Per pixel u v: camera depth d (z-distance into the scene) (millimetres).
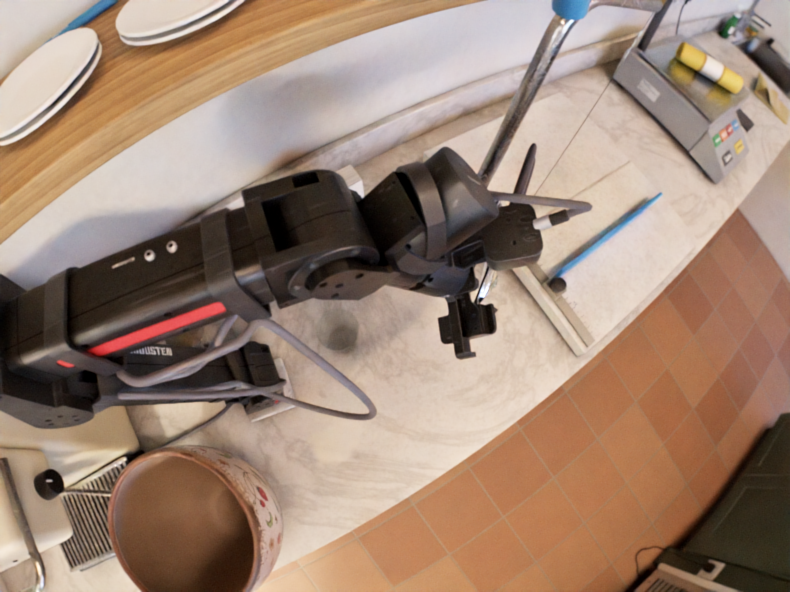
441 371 599
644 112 831
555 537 1245
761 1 1043
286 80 494
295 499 524
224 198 620
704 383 1453
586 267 628
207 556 437
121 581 446
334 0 234
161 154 465
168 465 437
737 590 705
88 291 188
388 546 1245
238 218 218
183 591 346
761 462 1133
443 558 1227
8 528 206
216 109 464
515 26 635
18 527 215
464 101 739
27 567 424
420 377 595
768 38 1128
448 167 239
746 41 1109
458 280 343
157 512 423
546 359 606
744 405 1404
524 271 624
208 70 211
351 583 1186
